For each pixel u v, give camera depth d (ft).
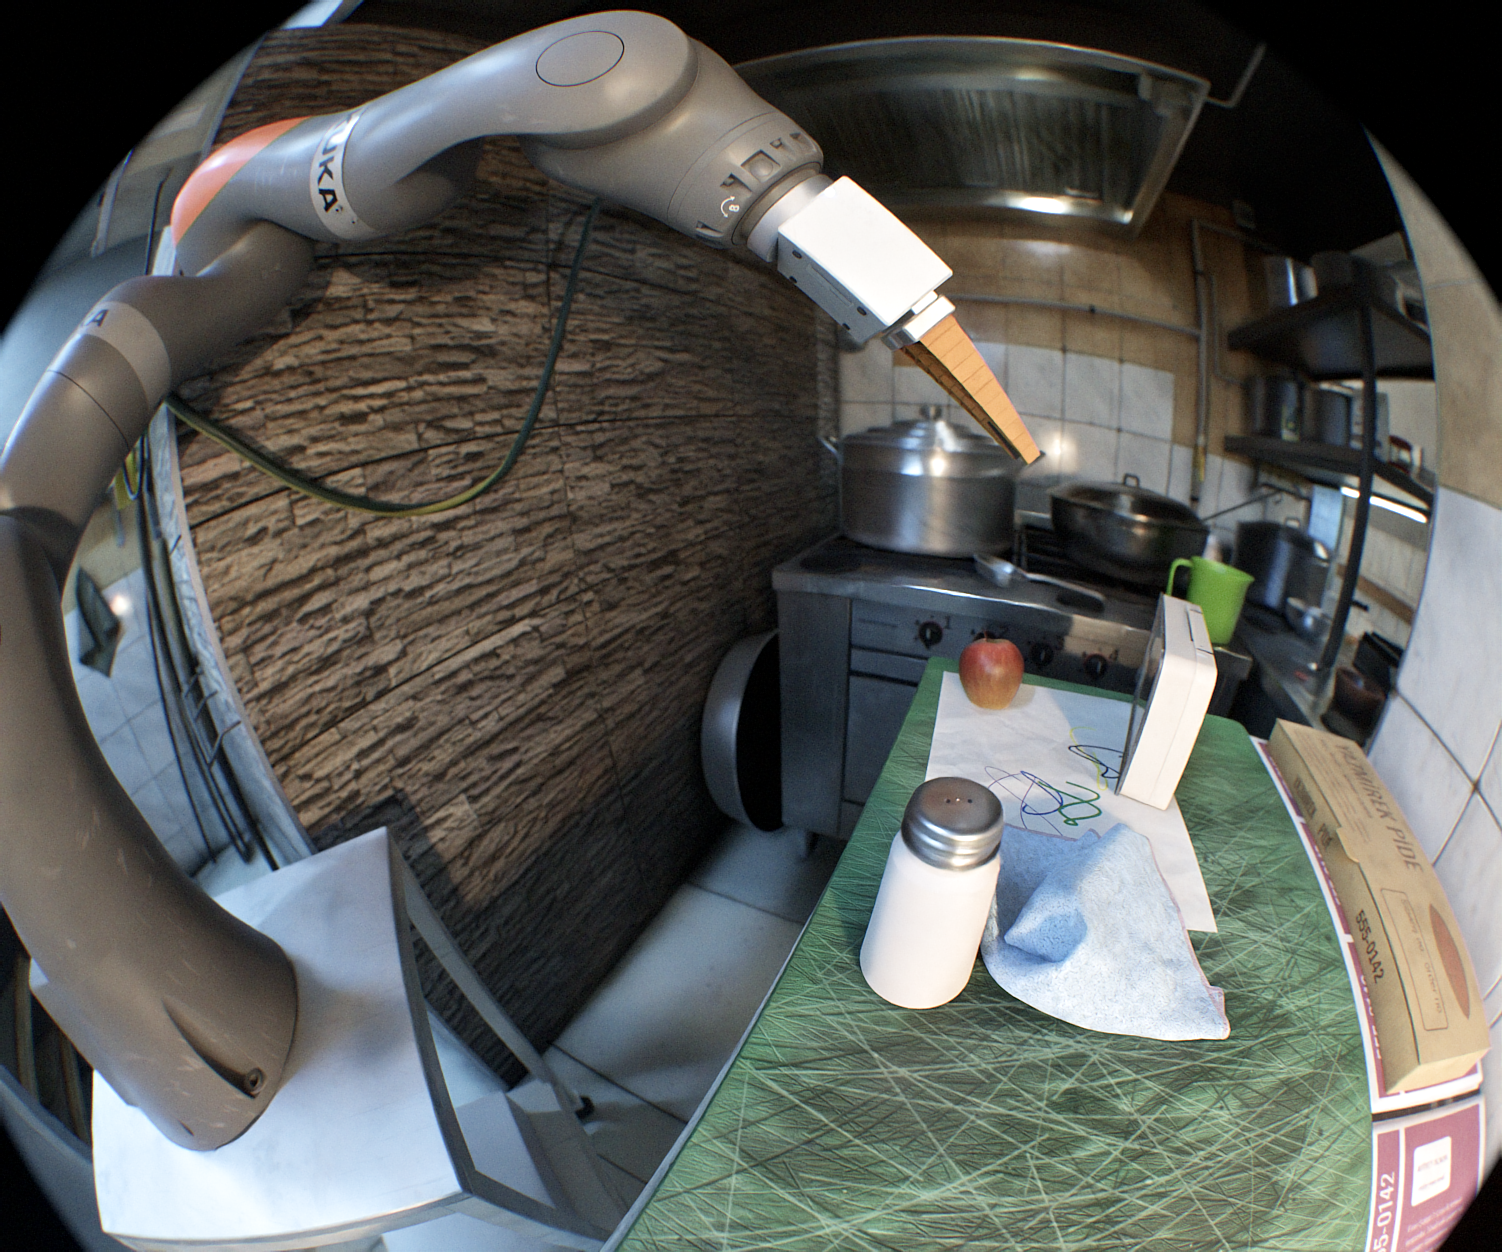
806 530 5.847
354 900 1.256
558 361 2.301
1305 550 2.636
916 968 0.682
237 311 0.581
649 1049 3.398
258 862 4.746
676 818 4.570
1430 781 0.729
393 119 0.312
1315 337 1.802
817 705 3.961
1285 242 1.834
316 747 1.695
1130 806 1.094
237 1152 0.500
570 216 1.898
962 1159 0.520
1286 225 1.610
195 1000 0.587
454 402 1.866
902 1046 0.687
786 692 4.029
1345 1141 0.267
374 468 1.637
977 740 1.373
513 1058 3.049
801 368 4.835
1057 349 4.388
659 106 0.408
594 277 2.254
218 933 0.760
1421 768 0.792
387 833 1.533
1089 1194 0.426
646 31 0.265
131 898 0.494
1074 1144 0.499
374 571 1.790
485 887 2.715
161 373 0.427
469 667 2.390
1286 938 0.675
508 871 2.871
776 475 4.892
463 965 1.873
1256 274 2.438
